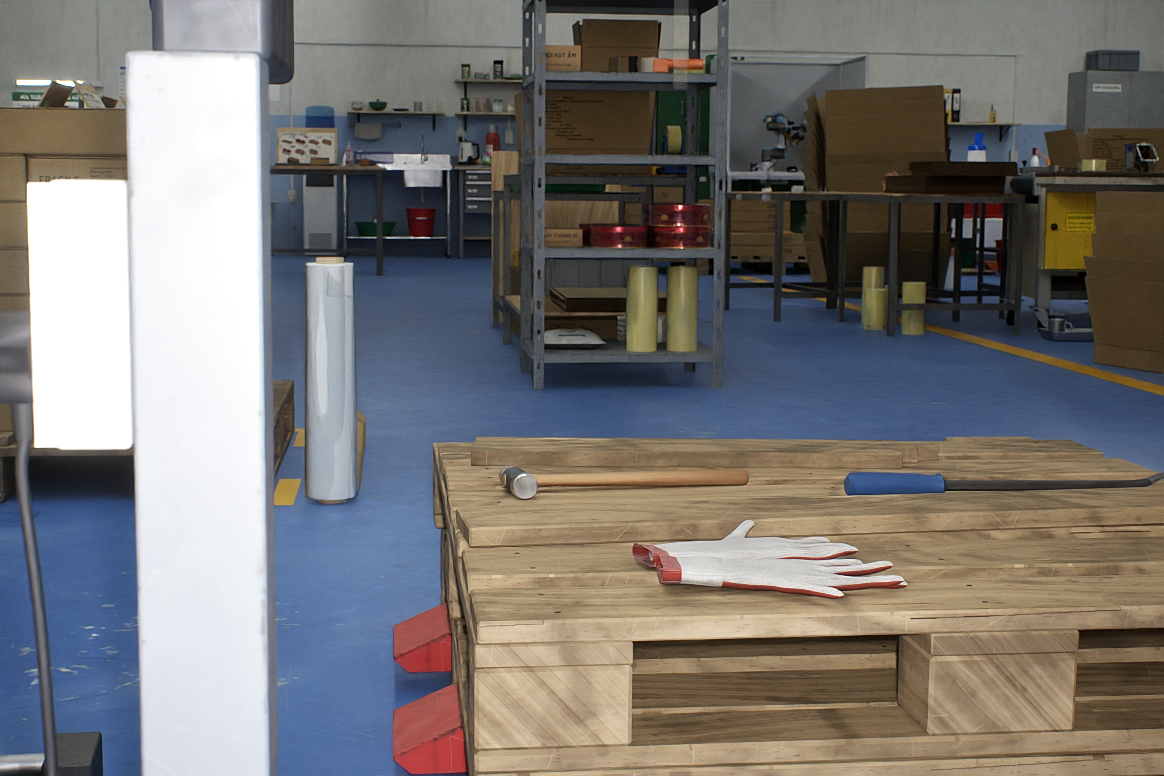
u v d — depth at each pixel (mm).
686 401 5297
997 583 1671
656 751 1542
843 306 8470
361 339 7302
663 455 2343
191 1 1106
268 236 812
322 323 3498
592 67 5762
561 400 5296
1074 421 4915
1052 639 1577
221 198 766
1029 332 7936
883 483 2104
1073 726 1593
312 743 2039
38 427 764
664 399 5342
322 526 3326
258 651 792
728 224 9177
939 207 9452
